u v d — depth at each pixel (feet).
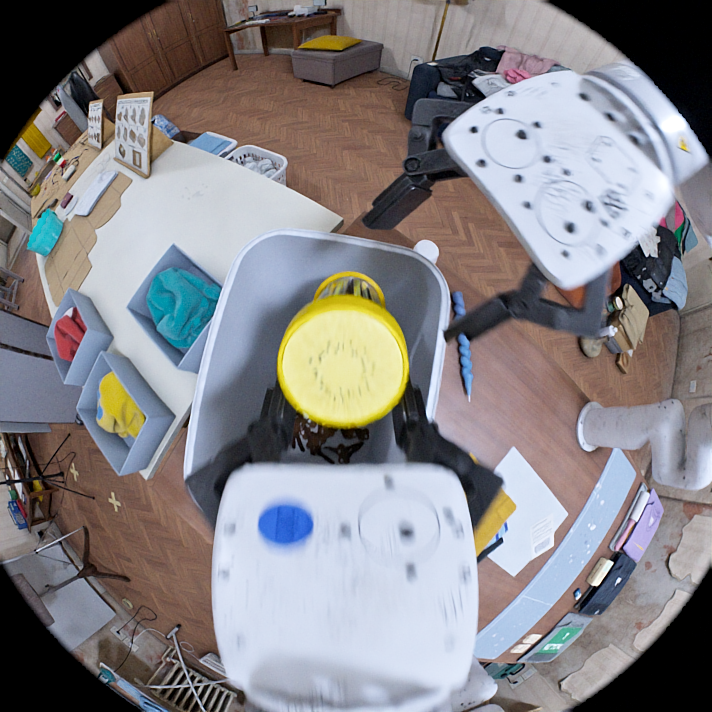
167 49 3.197
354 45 4.060
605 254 0.274
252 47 5.525
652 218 0.194
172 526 3.785
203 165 2.004
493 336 1.854
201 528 1.605
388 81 5.442
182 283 1.527
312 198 4.654
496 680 2.893
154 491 3.859
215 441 0.893
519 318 0.421
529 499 1.704
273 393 0.486
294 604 0.212
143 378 1.715
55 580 1.780
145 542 3.674
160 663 2.291
